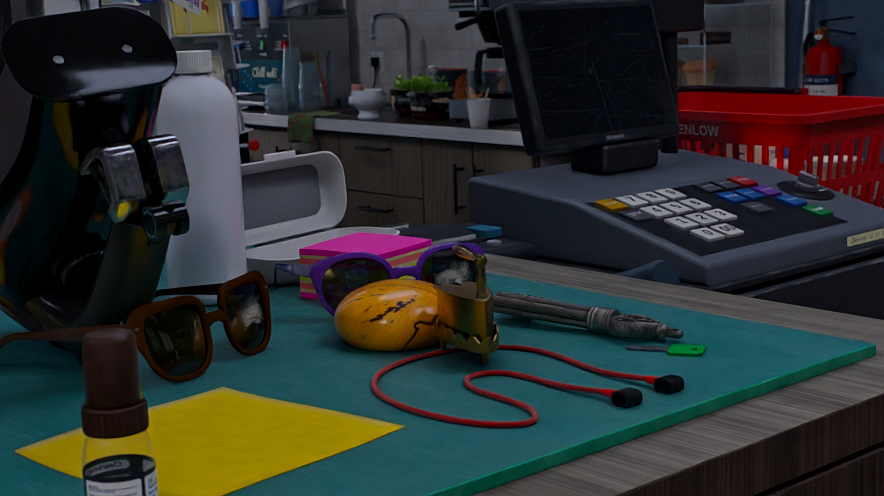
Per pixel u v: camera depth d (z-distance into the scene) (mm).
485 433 743
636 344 920
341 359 909
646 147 1676
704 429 762
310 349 938
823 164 2028
